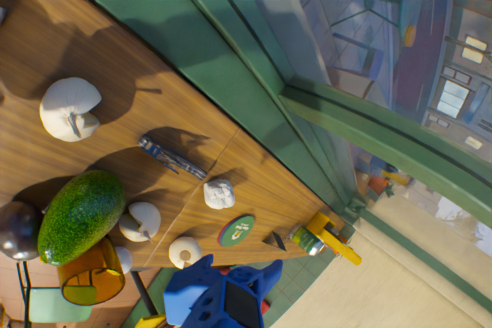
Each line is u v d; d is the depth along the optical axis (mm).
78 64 152
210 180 350
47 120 131
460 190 168
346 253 734
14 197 153
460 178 170
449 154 184
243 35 241
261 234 594
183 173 305
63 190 162
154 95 221
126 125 215
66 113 135
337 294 1435
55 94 127
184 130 271
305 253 1149
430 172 192
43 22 111
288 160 484
